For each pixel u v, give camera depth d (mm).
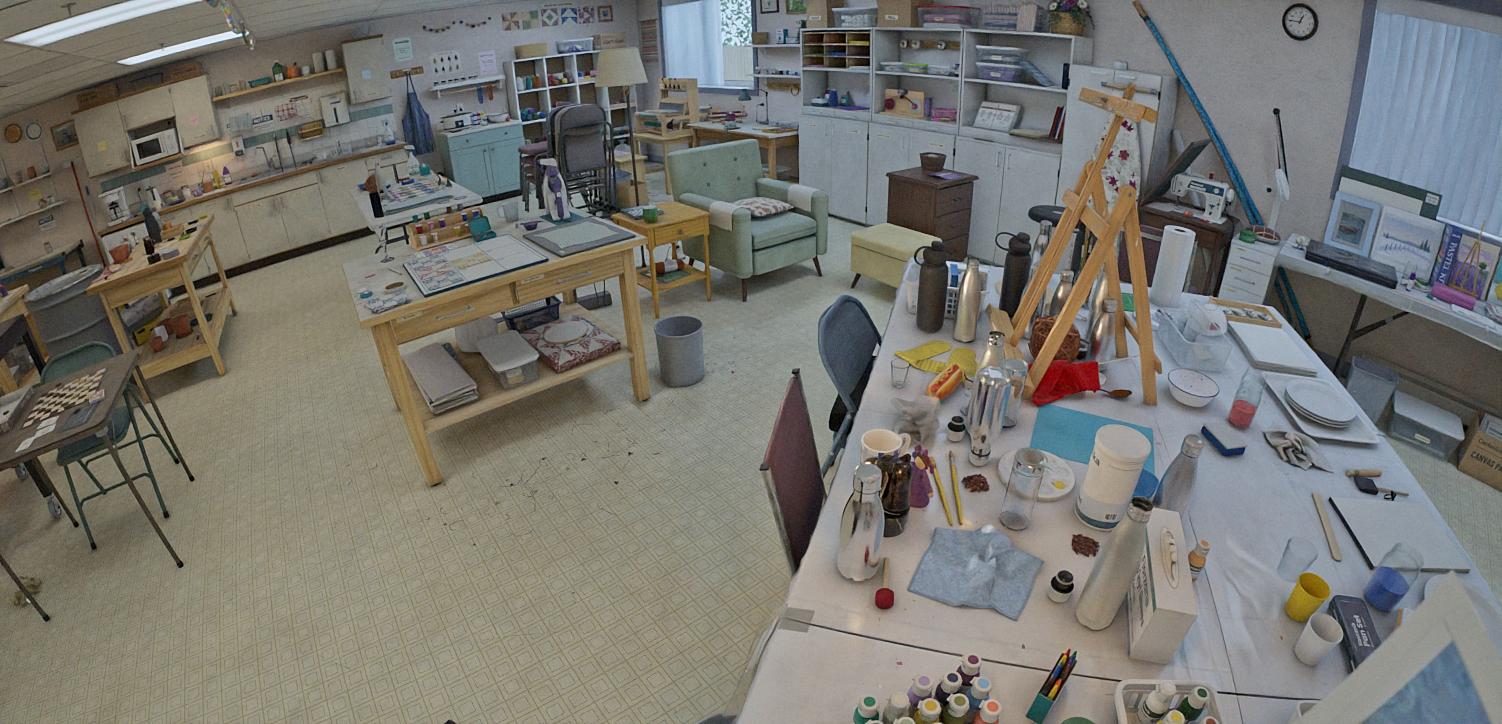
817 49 5238
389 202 4100
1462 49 1731
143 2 2182
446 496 2393
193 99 4697
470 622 1834
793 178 6064
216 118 5026
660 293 4157
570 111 4841
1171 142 3276
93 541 1992
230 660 1613
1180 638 777
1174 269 1902
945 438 1397
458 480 2484
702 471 2494
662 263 3905
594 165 5210
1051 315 1624
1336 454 1182
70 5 1696
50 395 1792
